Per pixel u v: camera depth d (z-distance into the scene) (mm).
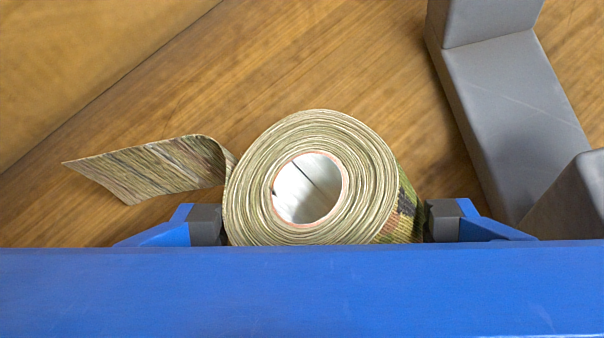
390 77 287
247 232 168
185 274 117
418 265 118
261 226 167
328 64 294
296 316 102
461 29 249
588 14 289
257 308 105
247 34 308
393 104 280
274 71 296
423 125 274
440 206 168
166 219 269
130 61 299
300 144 174
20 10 230
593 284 108
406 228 168
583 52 280
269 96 290
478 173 254
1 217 279
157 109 295
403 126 275
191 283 114
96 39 271
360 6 307
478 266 116
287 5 313
